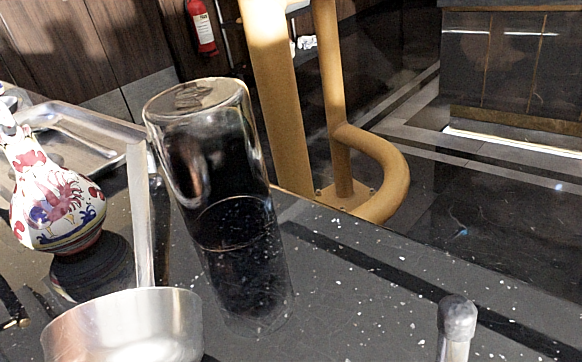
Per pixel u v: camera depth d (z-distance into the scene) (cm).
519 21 178.1
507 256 138.4
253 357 23.9
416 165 194.4
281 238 32.5
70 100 259.1
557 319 22.7
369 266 28.4
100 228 37.3
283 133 80.8
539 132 200.4
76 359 17.5
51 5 236.9
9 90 90.7
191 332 20.0
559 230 144.3
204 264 31.5
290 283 28.3
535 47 179.1
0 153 55.3
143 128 52.2
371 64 327.8
